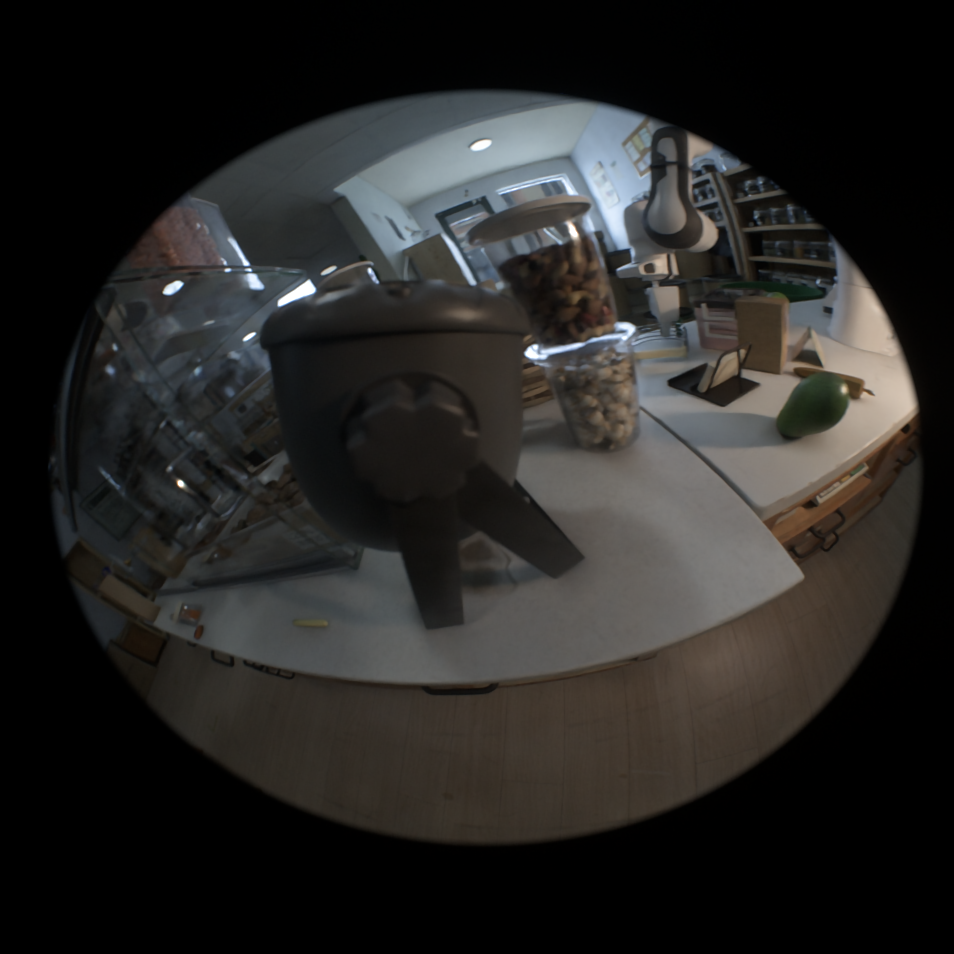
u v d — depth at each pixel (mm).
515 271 184
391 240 2137
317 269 2948
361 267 359
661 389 359
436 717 680
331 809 305
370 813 312
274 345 95
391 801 369
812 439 177
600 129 1182
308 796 348
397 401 78
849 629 294
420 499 111
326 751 574
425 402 81
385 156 997
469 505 124
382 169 1686
